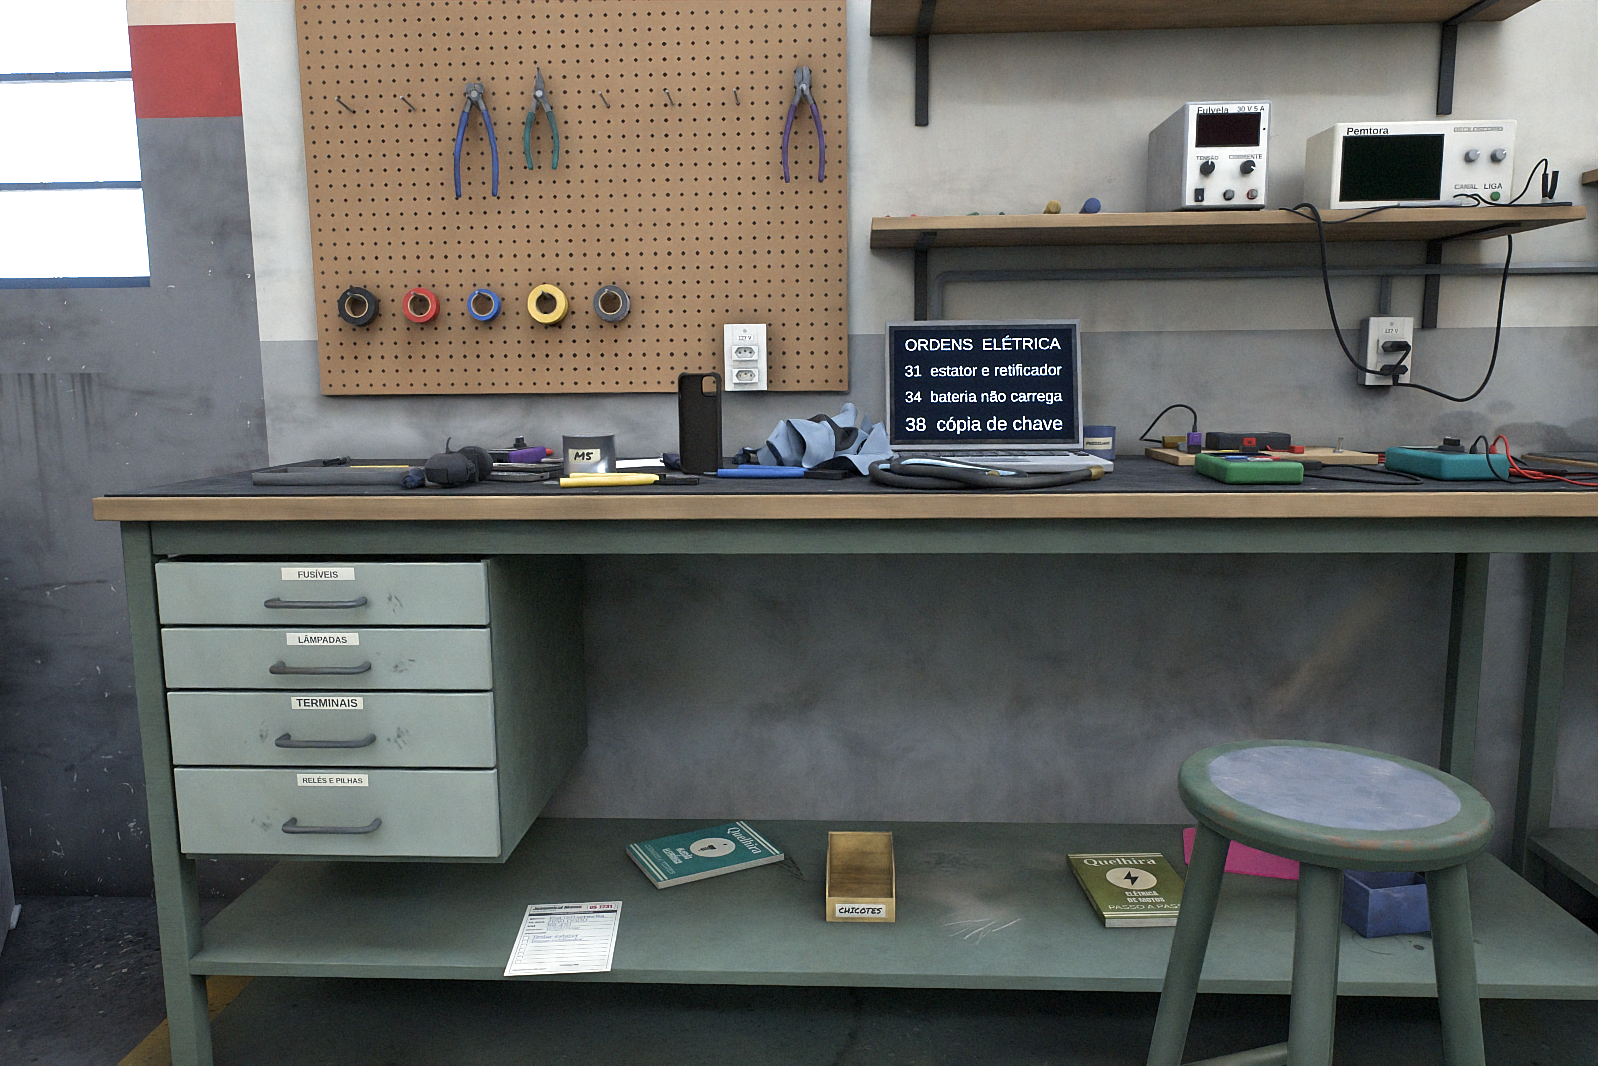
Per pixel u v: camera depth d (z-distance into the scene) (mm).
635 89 1960
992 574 2071
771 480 1606
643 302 2012
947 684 2105
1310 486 1459
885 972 1567
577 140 1977
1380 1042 1728
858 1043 1738
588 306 2018
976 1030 1769
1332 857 1045
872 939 1658
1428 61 1909
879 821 2091
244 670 1532
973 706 2108
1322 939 1073
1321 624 2054
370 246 2022
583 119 1972
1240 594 2054
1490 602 2033
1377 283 1964
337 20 1968
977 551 1478
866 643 2101
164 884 1598
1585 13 1886
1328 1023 1078
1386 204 1774
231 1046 1745
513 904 1778
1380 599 2042
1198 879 1237
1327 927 1073
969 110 1957
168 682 1540
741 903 1774
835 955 1614
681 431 1708
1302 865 1088
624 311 1983
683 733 2144
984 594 2077
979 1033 1761
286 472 1694
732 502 1449
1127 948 1625
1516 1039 1732
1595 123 1910
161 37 2007
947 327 1906
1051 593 2071
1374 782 1183
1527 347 1967
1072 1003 1842
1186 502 1420
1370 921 1643
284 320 2069
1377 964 1576
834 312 1998
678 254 1997
